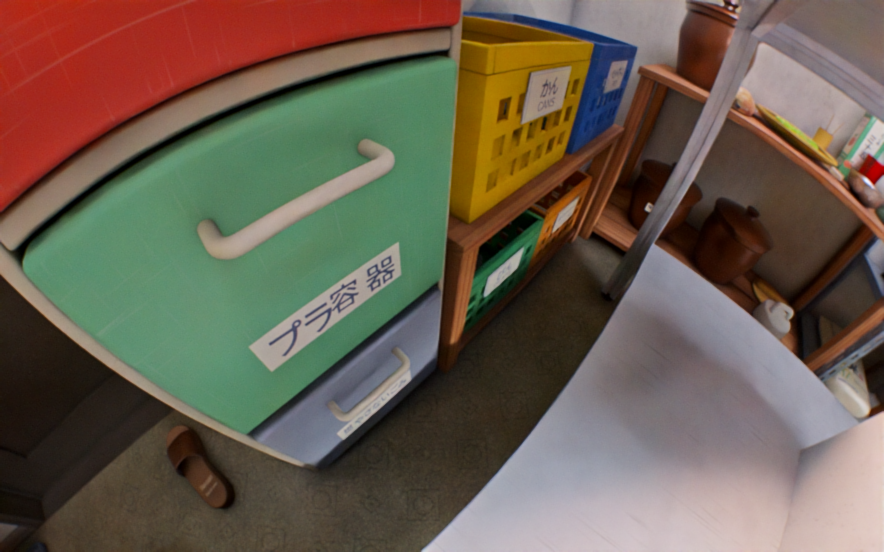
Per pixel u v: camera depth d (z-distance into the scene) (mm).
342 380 389
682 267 686
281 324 249
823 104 443
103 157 96
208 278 173
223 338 207
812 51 209
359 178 179
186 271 158
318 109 166
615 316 587
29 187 71
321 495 565
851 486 190
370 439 650
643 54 843
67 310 102
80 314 109
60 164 80
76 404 460
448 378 749
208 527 482
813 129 514
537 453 428
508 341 816
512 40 476
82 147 81
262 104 151
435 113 240
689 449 413
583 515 366
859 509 153
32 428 351
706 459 397
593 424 453
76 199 162
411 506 564
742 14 197
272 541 490
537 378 751
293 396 325
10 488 281
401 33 183
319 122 172
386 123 211
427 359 597
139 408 620
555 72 352
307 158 182
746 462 380
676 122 911
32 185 72
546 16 829
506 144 377
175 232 140
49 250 84
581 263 1003
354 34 150
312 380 335
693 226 1083
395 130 221
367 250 283
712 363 515
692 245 1001
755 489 343
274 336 250
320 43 141
